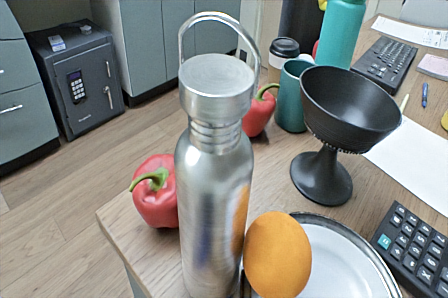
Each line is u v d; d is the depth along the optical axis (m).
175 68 1.988
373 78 0.678
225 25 2.234
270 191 0.418
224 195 0.203
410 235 0.351
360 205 0.412
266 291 0.249
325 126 0.334
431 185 0.450
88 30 1.533
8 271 1.063
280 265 0.240
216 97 0.165
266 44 2.358
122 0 1.472
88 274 1.079
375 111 0.392
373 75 0.686
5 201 1.287
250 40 0.162
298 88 0.472
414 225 0.363
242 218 0.236
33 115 1.330
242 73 0.188
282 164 0.462
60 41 1.409
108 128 1.728
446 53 0.902
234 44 2.428
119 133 1.702
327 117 0.322
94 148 1.592
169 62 1.922
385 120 0.369
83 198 1.338
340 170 0.448
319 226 0.351
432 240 0.350
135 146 1.629
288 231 0.253
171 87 2.124
